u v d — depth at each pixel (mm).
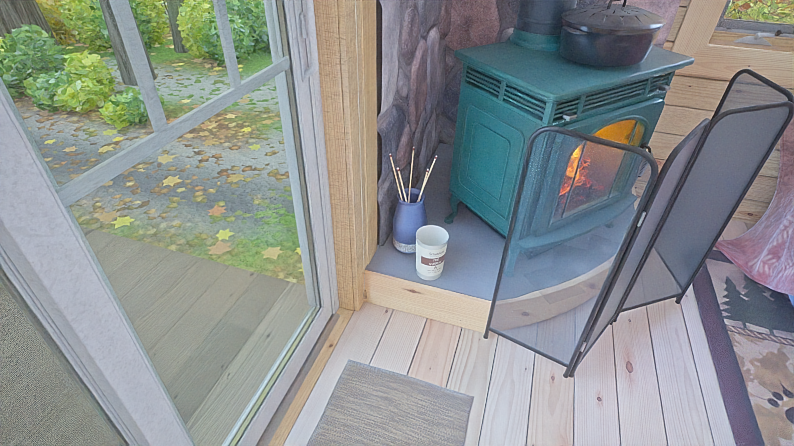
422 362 1534
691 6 1792
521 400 1430
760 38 1837
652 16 1300
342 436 1321
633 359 1564
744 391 1463
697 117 2038
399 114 1601
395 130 1597
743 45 1839
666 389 1474
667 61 1427
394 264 1687
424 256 1552
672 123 2086
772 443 1327
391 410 1390
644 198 1049
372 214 1596
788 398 1447
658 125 2110
